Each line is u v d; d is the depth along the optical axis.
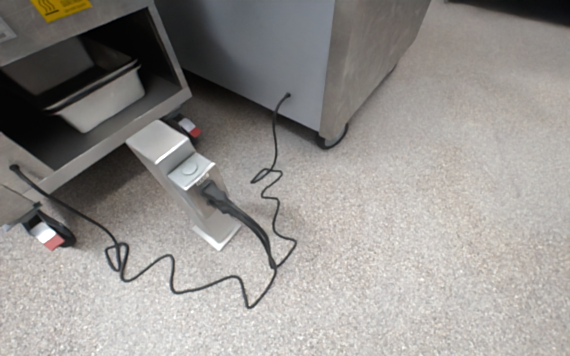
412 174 0.844
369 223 0.738
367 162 0.876
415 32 0.965
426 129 0.973
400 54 0.926
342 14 0.436
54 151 0.604
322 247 0.695
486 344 0.556
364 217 0.749
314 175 0.844
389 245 0.697
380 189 0.809
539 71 1.215
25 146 0.615
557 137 0.944
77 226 0.736
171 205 0.778
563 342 0.555
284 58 0.598
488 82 1.160
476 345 0.556
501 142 0.930
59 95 0.710
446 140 0.937
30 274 0.653
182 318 0.592
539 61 1.270
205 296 0.621
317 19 0.479
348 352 0.551
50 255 0.684
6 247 0.697
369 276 0.648
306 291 0.628
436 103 1.069
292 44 0.555
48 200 0.791
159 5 0.743
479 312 0.595
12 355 0.545
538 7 1.690
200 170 0.405
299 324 0.584
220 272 0.656
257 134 0.963
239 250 0.692
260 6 0.535
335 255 0.682
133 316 0.595
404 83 1.157
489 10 1.656
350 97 0.644
